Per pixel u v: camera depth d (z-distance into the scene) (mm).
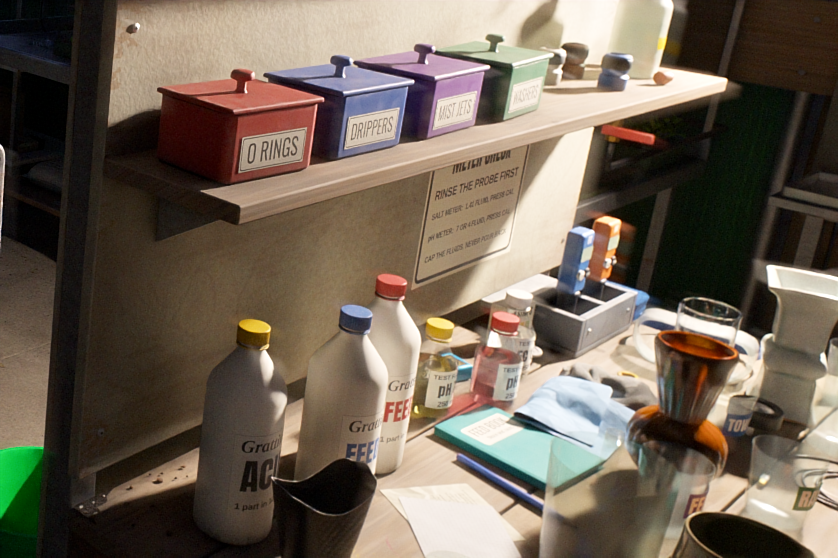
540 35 1724
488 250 1797
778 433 1562
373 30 1403
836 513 1381
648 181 3005
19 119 5205
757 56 3150
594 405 1533
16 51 4064
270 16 1250
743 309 3309
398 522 1273
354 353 1224
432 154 1225
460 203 1689
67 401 1233
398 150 1231
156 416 1295
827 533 1337
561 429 1476
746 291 3297
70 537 1270
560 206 1947
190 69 1178
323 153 1170
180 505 1269
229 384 1166
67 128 1168
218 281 1313
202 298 1299
